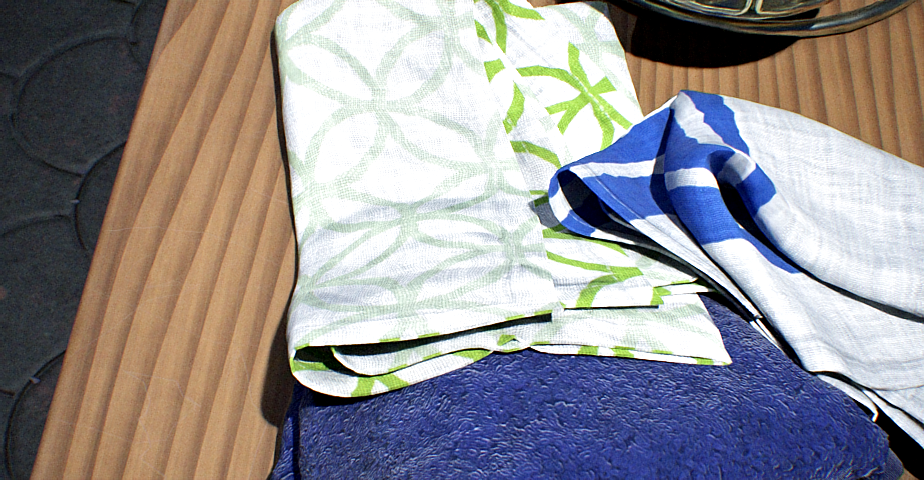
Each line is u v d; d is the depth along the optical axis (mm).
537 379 297
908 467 348
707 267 332
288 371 355
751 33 441
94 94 1424
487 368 300
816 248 353
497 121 401
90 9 1505
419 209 368
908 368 348
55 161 1365
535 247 340
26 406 1186
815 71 437
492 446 281
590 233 347
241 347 358
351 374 307
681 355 308
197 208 387
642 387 298
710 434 286
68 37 1475
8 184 1341
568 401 293
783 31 441
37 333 1234
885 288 353
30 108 1407
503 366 300
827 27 444
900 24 454
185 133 404
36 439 1167
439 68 411
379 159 386
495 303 309
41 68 1444
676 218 362
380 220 365
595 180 345
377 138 391
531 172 391
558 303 306
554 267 332
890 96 432
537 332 304
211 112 410
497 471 276
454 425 287
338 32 406
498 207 368
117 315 362
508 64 416
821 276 355
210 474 335
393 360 305
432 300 313
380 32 410
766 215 349
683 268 339
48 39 1472
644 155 389
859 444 296
